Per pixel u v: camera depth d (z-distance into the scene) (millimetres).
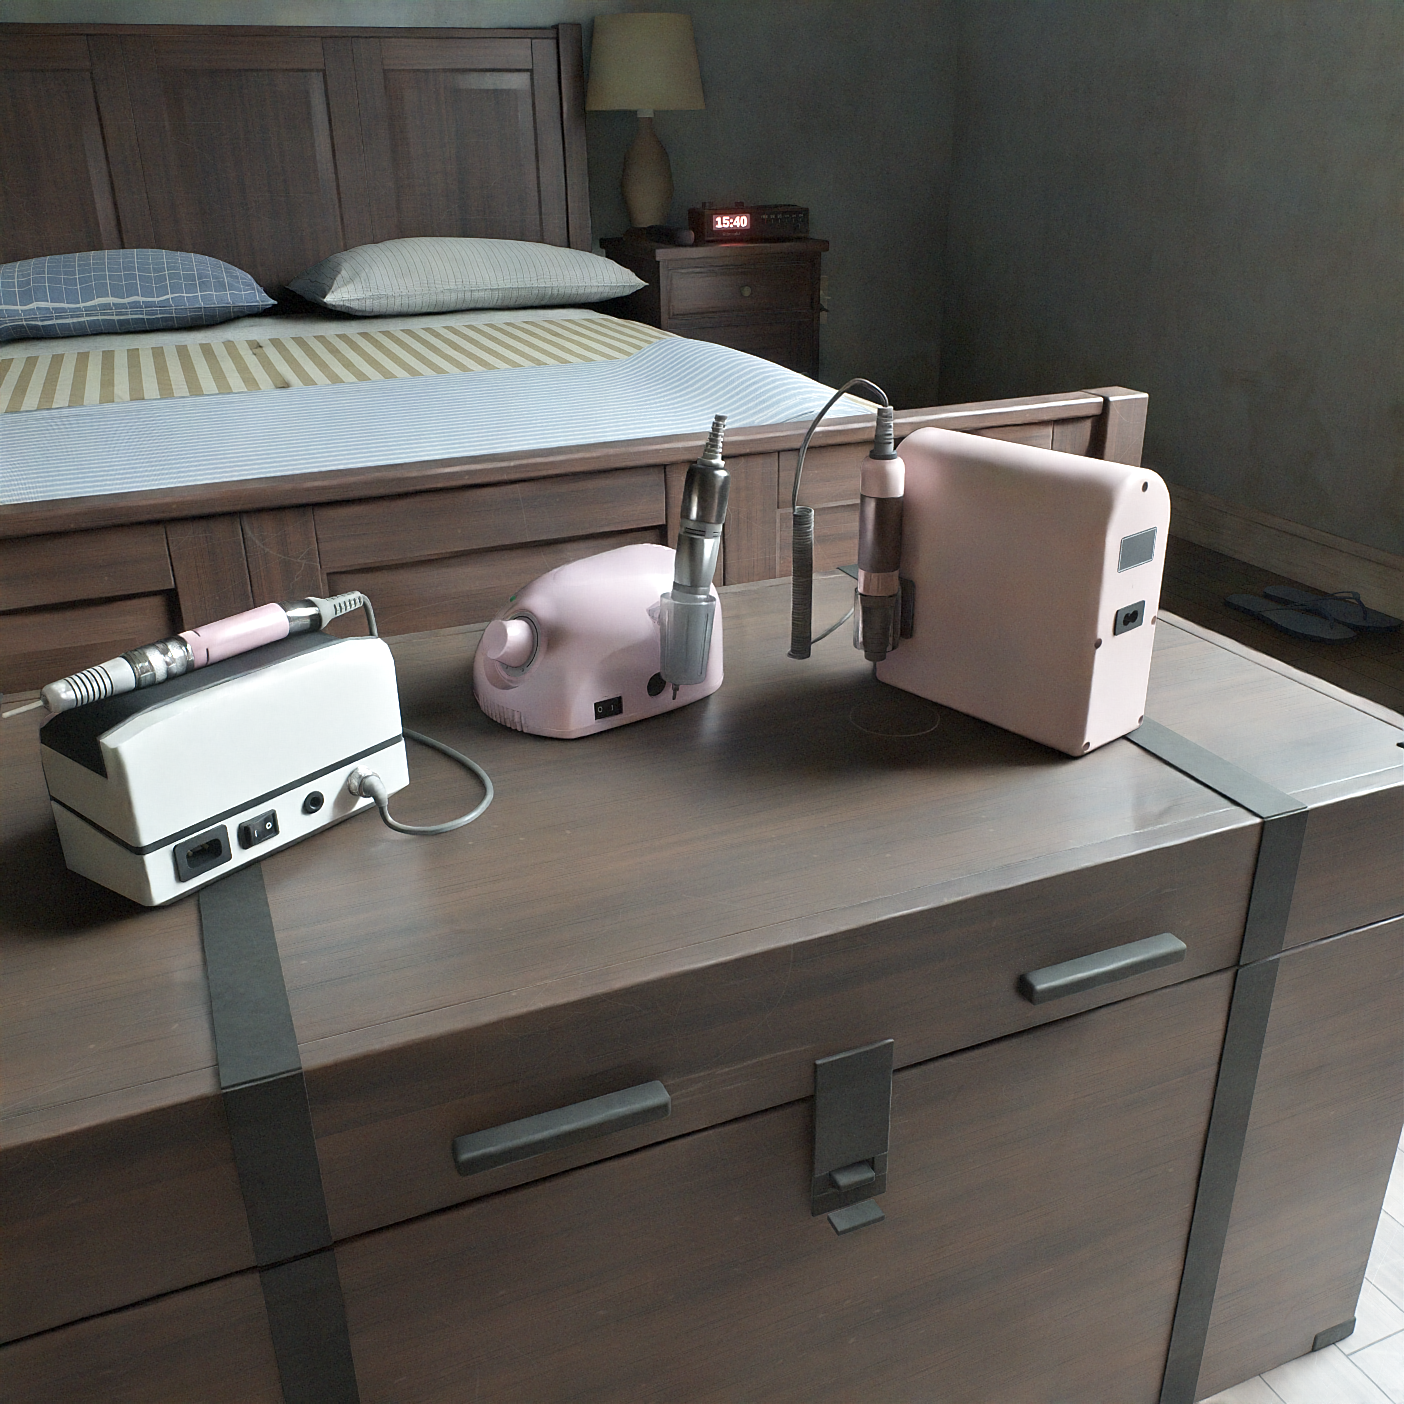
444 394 1728
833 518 1328
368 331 2381
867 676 904
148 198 2652
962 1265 750
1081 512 727
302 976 591
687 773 772
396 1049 546
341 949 610
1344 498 2419
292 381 1872
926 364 3573
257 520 1103
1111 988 711
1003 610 786
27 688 1082
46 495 1278
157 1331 551
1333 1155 862
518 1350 637
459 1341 620
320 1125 545
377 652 700
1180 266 2701
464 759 784
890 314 3474
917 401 3604
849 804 733
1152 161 2724
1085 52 2854
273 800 666
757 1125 644
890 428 789
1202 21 2539
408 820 724
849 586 1082
